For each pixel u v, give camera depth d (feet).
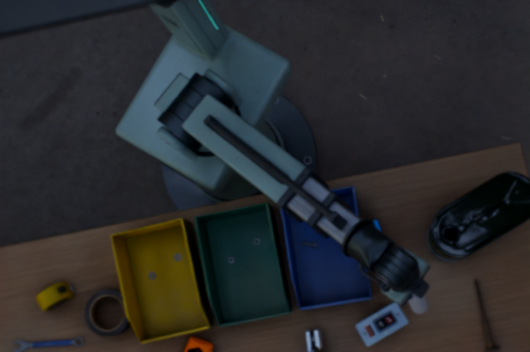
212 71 7.484
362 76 10.798
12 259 8.082
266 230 7.887
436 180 7.810
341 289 7.773
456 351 7.643
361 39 10.847
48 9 0.936
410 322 7.703
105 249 8.014
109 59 11.109
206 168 7.938
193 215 7.974
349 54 10.841
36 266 8.055
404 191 7.826
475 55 10.700
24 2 0.917
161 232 7.970
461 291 7.691
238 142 6.982
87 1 0.934
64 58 11.164
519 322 7.620
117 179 10.940
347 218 6.572
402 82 10.746
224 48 8.035
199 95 7.386
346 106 10.777
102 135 11.015
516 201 6.918
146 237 7.978
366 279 7.763
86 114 11.062
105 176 10.958
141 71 11.056
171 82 7.568
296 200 6.755
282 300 7.810
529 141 10.535
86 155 11.007
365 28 10.856
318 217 6.634
